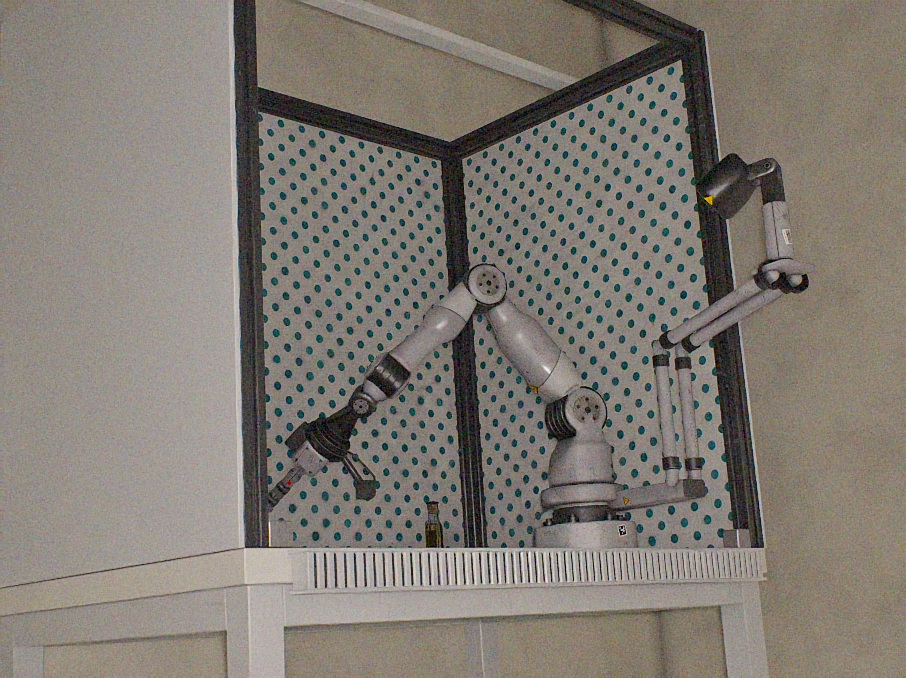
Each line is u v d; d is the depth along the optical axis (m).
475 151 2.376
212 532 1.274
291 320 2.092
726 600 1.753
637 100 2.103
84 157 1.593
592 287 2.128
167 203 1.421
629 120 2.111
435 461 2.240
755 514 1.828
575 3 1.838
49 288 1.625
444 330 1.802
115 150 1.532
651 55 2.061
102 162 1.554
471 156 2.394
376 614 1.342
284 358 2.066
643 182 2.072
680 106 2.033
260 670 1.233
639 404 2.024
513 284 2.270
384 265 2.259
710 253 1.925
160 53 1.475
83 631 1.484
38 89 1.724
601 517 1.791
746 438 1.855
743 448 1.841
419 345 1.786
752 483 1.839
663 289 2.016
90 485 1.479
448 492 2.245
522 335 1.833
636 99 2.105
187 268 1.372
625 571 1.564
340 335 2.156
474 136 2.353
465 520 2.248
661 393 1.732
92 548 1.457
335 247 2.191
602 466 1.811
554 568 1.481
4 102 1.808
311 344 2.110
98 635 1.456
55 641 1.533
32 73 1.746
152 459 1.380
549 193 2.229
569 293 2.166
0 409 1.694
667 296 2.008
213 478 1.284
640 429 2.017
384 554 1.320
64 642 1.517
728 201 1.609
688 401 1.755
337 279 2.178
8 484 1.647
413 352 1.780
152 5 1.504
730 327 1.885
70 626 1.509
